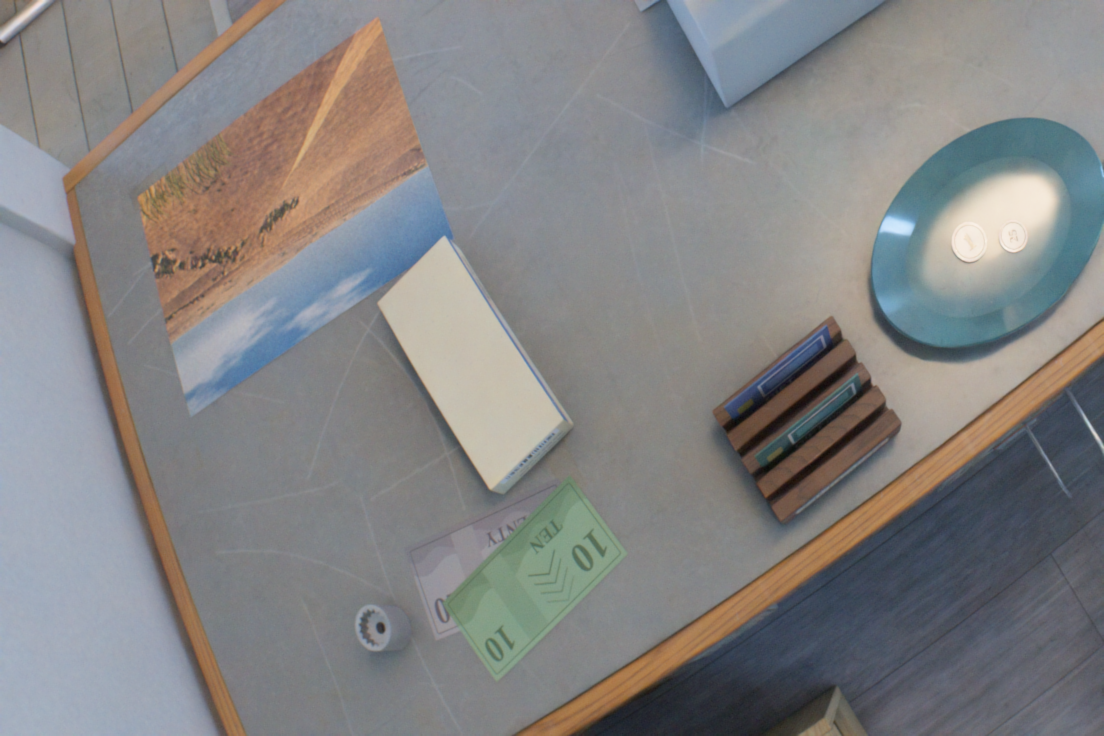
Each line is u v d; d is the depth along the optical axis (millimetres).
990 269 834
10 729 530
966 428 804
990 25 900
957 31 898
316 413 802
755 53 830
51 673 577
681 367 817
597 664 748
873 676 1588
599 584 767
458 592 761
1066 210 845
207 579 754
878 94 882
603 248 845
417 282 803
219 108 884
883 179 861
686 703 1573
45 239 807
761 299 833
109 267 837
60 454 699
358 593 758
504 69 892
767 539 779
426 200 857
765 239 847
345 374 813
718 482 791
